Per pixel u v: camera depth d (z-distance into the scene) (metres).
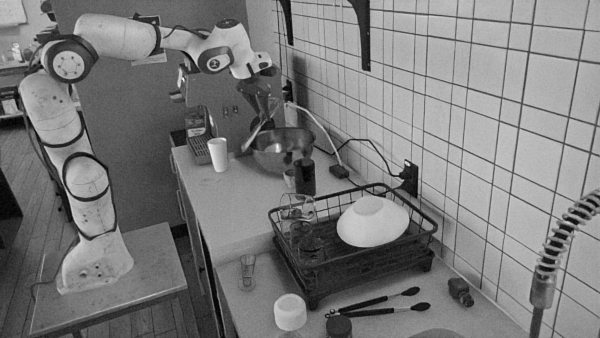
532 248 1.010
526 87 0.930
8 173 4.534
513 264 1.077
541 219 0.968
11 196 3.544
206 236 1.447
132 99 2.725
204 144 2.107
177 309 2.484
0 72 5.508
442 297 1.206
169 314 2.452
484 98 1.048
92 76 2.595
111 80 2.641
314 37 1.892
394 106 1.421
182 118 2.884
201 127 2.457
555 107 0.876
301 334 1.123
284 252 1.376
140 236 1.547
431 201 1.344
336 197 1.623
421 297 1.213
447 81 1.159
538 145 0.933
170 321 2.401
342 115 1.799
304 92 2.143
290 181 1.697
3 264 3.025
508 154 1.016
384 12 1.360
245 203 1.633
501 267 1.119
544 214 0.957
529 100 0.930
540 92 0.900
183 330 2.333
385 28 1.374
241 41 1.305
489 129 1.055
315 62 1.940
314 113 2.086
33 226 3.479
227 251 1.409
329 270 1.278
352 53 1.607
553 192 0.925
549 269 0.634
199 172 1.923
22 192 4.081
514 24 0.924
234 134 1.991
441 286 1.247
